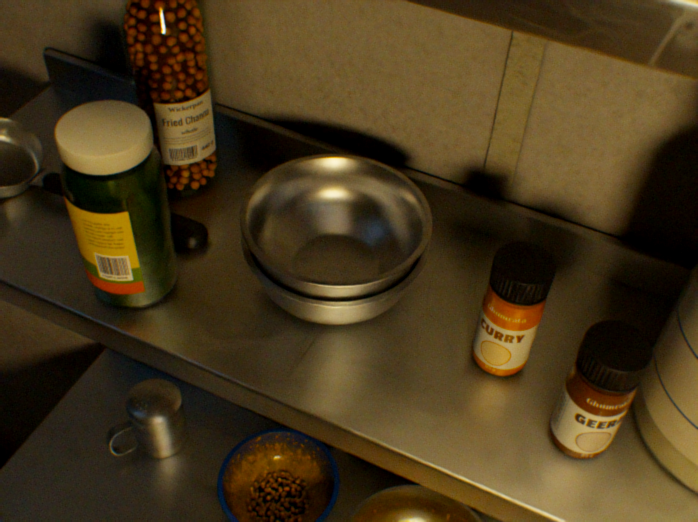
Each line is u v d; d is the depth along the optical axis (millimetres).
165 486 1104
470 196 757
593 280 746
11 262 724
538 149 708
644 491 600
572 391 571
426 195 778
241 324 689
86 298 700
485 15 346
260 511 1075
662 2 311
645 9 316
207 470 1124
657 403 594
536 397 653
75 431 1156
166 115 719
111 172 588
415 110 738
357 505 1100
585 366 548
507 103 688
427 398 647
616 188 700
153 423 1065
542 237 751
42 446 1136
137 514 1075
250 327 687
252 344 675
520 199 753
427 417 635
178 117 722
